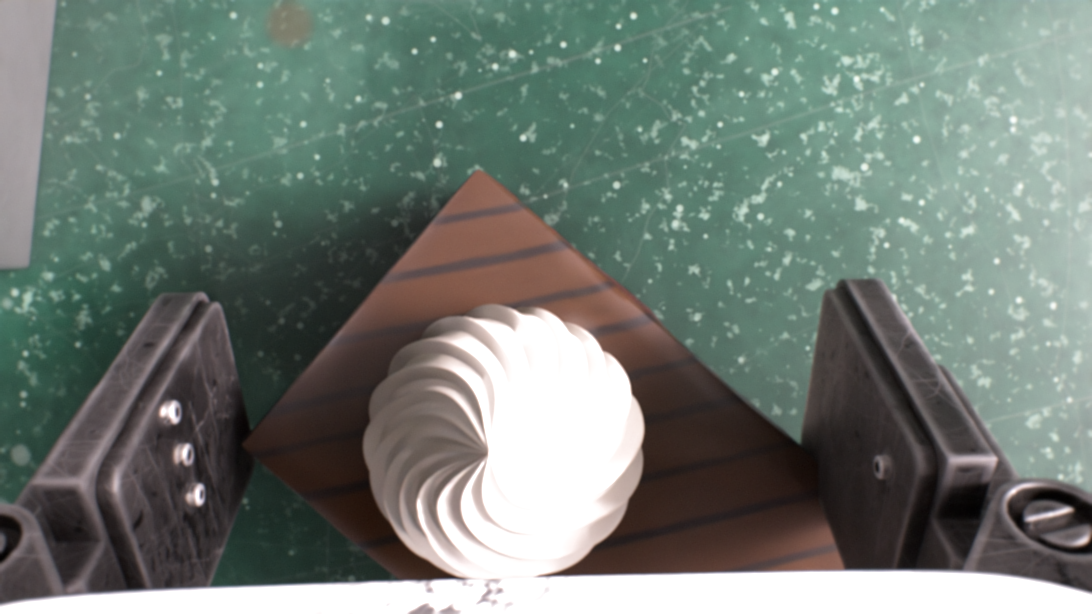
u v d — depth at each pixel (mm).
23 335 169
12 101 157
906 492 100
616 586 65
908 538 101
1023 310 174
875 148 172
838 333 122
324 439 130
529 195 171
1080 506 93
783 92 171
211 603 64
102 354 170
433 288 130
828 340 127
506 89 170
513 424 106
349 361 130
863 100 172
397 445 113
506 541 113
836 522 125
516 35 170
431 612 63
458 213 130
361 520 131
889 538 105
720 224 172
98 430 99
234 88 169
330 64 169
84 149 168
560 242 131
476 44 170
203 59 168
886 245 173
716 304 173
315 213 170
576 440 111
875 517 110
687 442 132
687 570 132
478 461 103
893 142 172
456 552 115
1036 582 65
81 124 168
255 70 169
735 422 132
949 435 97
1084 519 93
